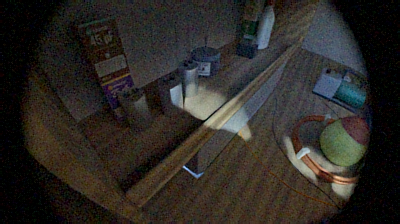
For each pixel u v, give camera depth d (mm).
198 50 478
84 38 217
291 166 543
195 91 414
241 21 727
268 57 613
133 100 276
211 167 546
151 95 425
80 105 348
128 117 305
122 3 306
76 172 89
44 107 87
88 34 218
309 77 1008
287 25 684
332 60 1253
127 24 343
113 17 230
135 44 386
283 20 684
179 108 358
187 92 407
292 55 744
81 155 110
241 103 393
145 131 334
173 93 320
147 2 348
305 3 580
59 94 299
